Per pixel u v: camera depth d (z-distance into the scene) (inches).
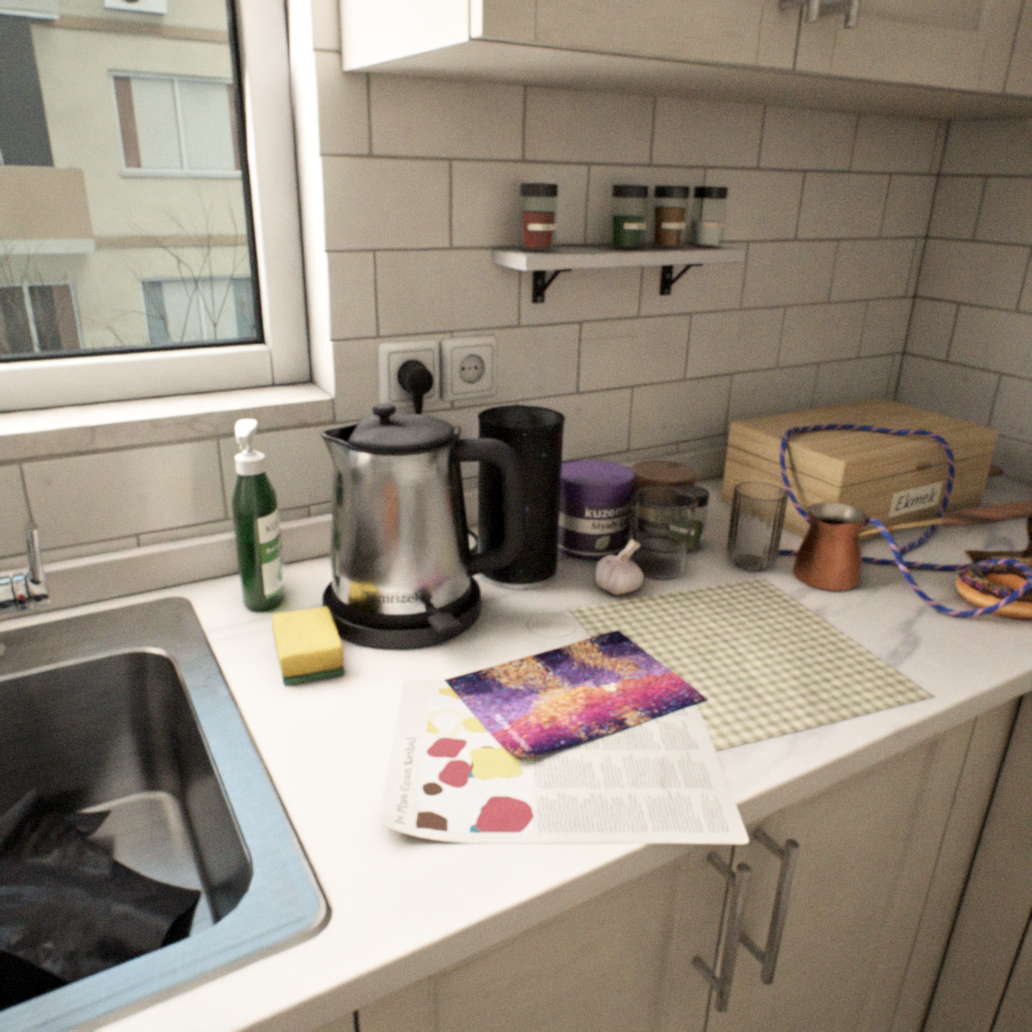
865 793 34.10
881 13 34.14
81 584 36.85
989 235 55.00
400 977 21.23
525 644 34.99
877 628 36.94
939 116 52.58
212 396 40.38
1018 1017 40.88
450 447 33.80
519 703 30.98
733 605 38.53
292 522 41.36
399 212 39.36
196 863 32.26
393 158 38.45
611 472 42.88
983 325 56.36
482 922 22.12
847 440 46.26
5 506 35.14
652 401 51.17
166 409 38.07
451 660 33.71
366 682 32.13
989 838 40.57
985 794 39.87
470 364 43.80
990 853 40.66
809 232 53.01
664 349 50.27
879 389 61.90
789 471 45.97
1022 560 43.10
